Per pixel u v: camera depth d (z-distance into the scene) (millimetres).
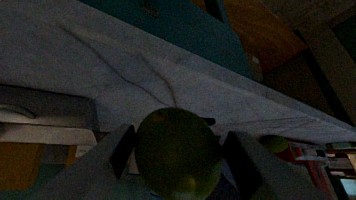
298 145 474
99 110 229
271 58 867
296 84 876
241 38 728
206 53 179
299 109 245
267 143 424
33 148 367
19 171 339
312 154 462
